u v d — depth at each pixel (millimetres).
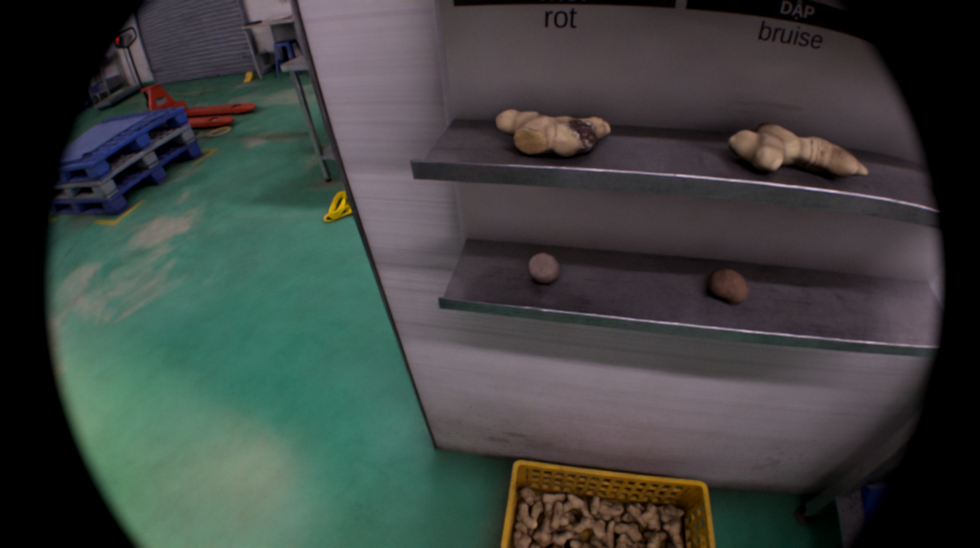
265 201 2518
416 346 870
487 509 1105
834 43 330
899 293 469
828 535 947
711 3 340
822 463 911
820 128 391
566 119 385
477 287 518
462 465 1206
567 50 399
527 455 1155
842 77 350
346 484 1169
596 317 455
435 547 1031
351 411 1360
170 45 5577
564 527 1015
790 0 318
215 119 3743
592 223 539
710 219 499
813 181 337
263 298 1815
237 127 3721
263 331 1658
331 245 2106
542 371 842
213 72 5826
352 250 2063
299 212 2383
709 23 352
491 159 386
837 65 343
